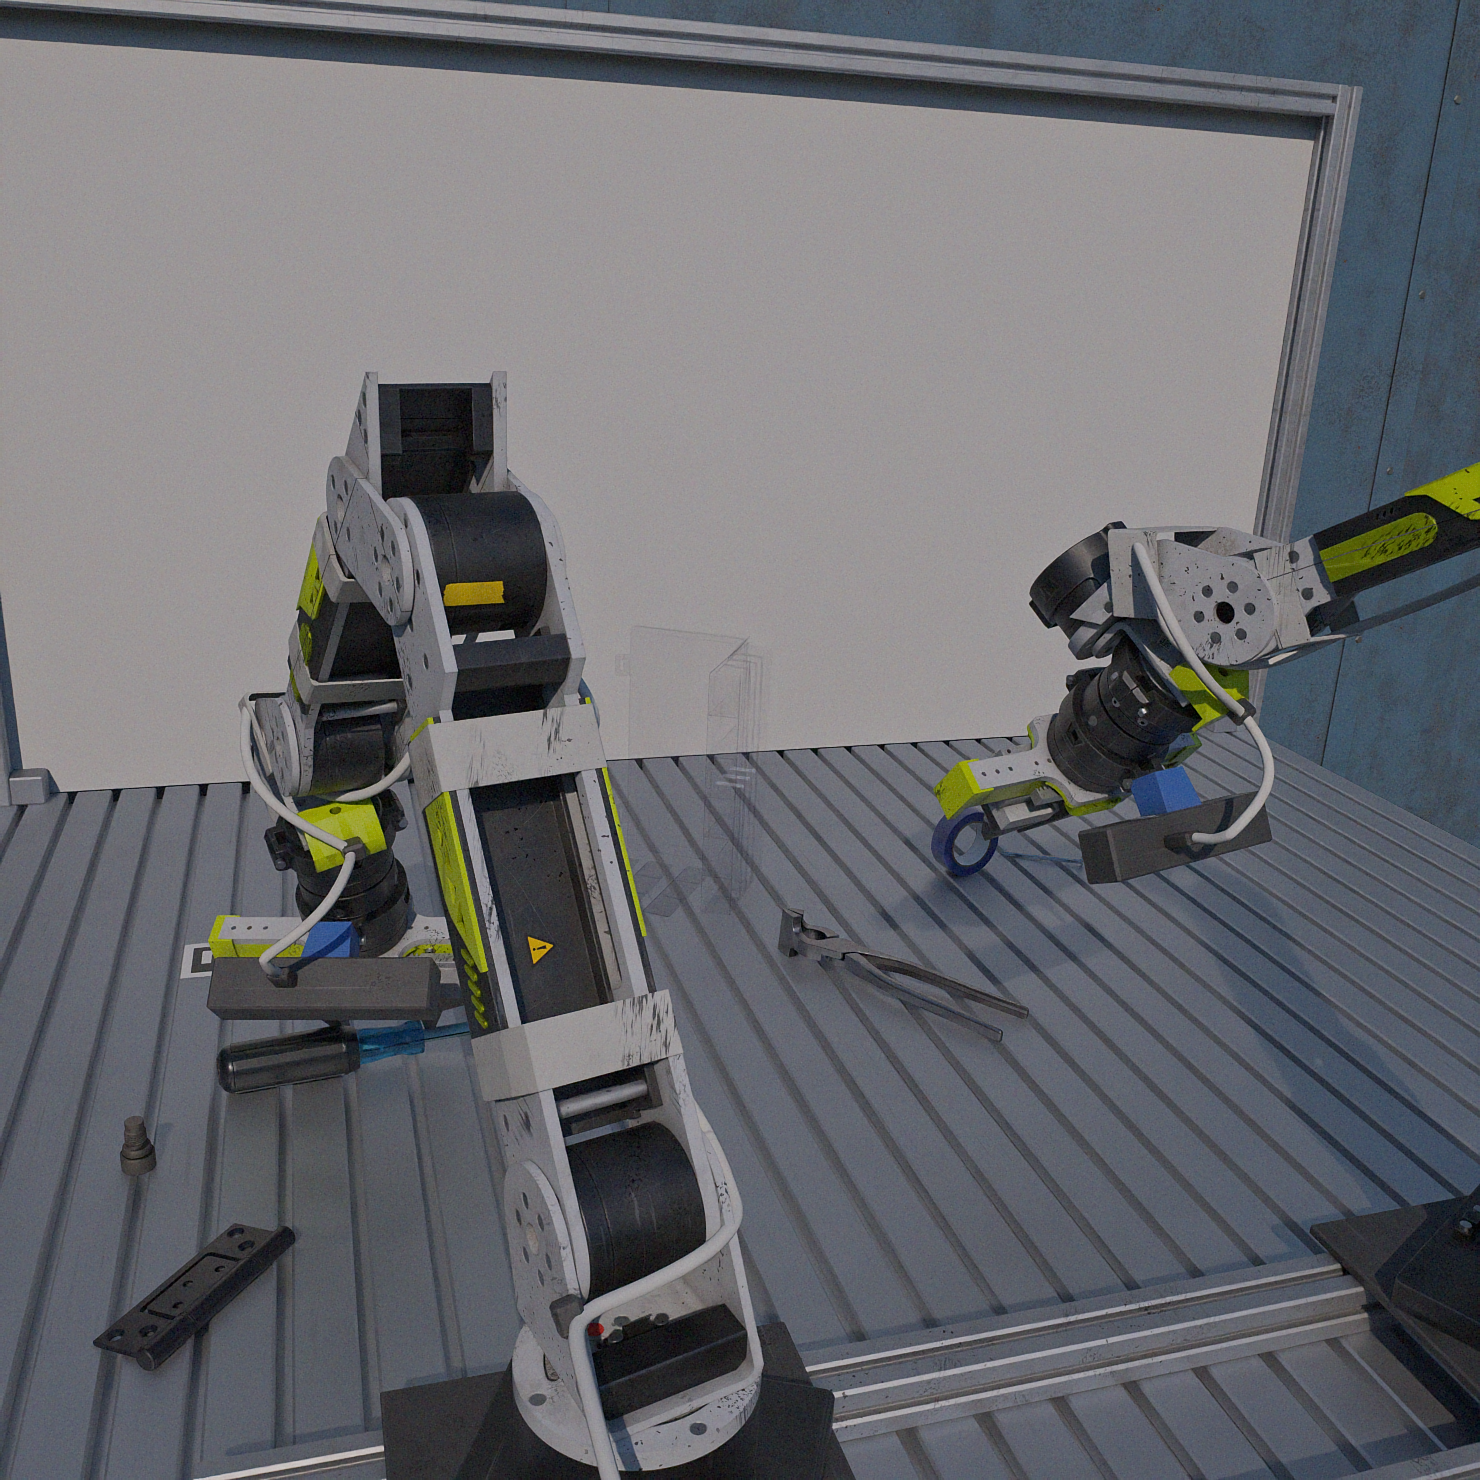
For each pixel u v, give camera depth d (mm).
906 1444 664
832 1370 655
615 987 569
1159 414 1556
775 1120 890
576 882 578
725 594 1479
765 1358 647
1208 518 1617
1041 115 1410
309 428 1308
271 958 749
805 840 1319
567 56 1269
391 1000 785
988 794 817
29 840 1242
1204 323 1536
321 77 1218
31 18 1144
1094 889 1246
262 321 1268
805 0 1375
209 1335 695
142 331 1242
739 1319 523
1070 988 1070
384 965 794
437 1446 591
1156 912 1204
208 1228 787
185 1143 840
